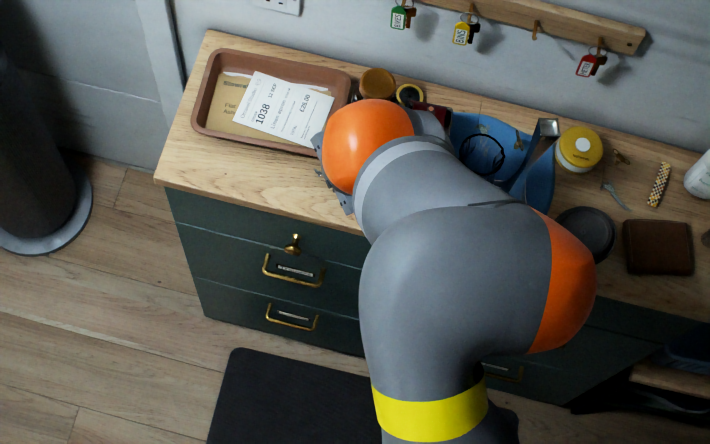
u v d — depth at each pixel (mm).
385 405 762
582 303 753
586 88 1415
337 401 2201
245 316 2103
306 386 2211
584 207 1408
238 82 1476
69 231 2305
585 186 1454
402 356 728
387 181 902
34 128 1921
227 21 1492
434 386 732
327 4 1379
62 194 2197
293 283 1764
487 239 724
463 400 739
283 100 1467
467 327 720
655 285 1396
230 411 2175
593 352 1711
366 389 2218
